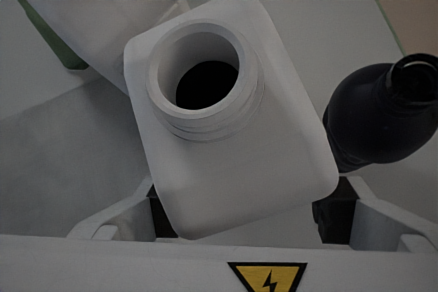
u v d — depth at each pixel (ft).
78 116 0.920
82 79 0.952
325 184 0.249
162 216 0.327
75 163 0.886
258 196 0.257
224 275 0.172
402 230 0.240
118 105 0.889
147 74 0.232
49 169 0.906
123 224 0.295
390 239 0.253
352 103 0.477
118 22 0.357
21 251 0.207
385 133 0.451
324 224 0.303
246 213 0.262
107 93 0.910
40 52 1.028
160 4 0.379
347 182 0.310
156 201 0.320
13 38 1.080
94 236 0.256
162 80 0.246
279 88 0.257
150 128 0.282
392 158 0.479
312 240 0.676
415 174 0.650
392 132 0.447
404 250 0.216
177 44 0.242
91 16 0.350
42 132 0.945
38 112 0.967
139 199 0.314
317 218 0.335
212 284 0.167
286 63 0.265
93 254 0.198
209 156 0.261
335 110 0.510
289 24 0.805
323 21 0.781
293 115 0.249
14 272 0.189
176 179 0.264
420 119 0.436
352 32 0.755
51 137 0.931
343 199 0.283
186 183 0.262
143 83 0.295
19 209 0.904
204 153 0.262
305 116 0.248
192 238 0.278
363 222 0.277
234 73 0.508
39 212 0.882
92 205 0.840
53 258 0.198
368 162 0.553
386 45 0.726
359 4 0.766
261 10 0.284
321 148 0.246
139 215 0.311
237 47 0.220
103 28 0.354
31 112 0.975
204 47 0.256
